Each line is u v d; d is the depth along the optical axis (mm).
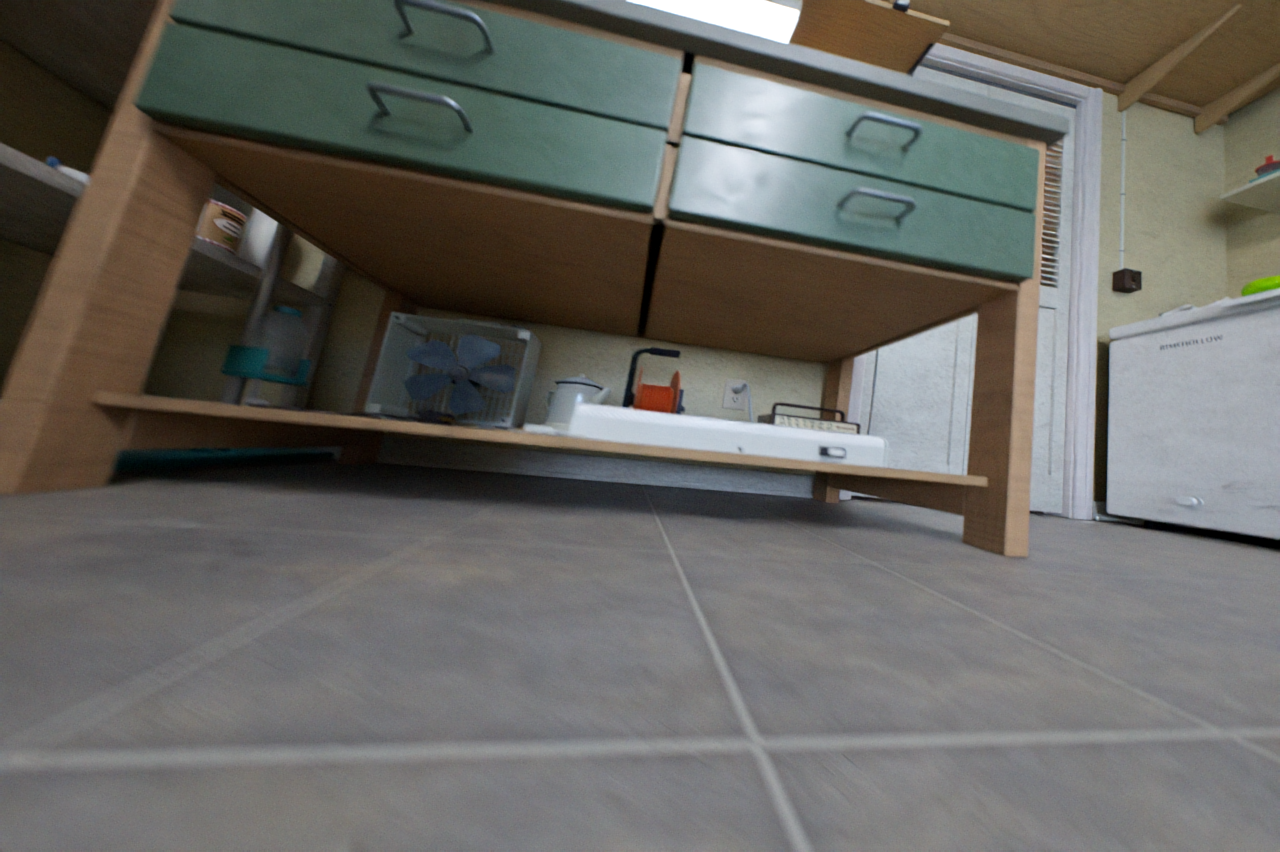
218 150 398
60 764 99
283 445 586
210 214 636
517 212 458
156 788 95
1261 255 1268
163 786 96
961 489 558
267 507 372
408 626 181
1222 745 152
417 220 498
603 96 436
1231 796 126
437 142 401
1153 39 1184
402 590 219
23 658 136
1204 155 1380
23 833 83
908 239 484
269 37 385
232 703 124
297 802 95
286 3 391
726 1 811
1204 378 951
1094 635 252
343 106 389
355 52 397
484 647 170
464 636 177
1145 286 1270
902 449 1091
